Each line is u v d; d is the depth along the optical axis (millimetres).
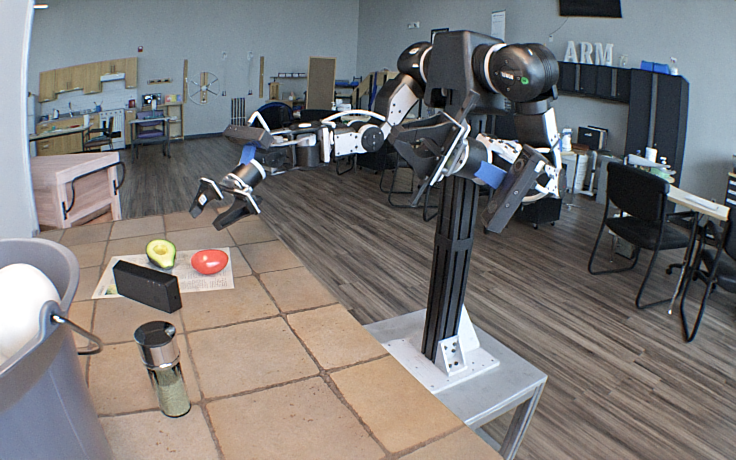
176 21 7784
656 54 3840
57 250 299
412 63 843
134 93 7865
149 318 605
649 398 1350
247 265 833
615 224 2337
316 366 538
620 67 4198
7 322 184
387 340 1076
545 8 5242
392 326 1143
